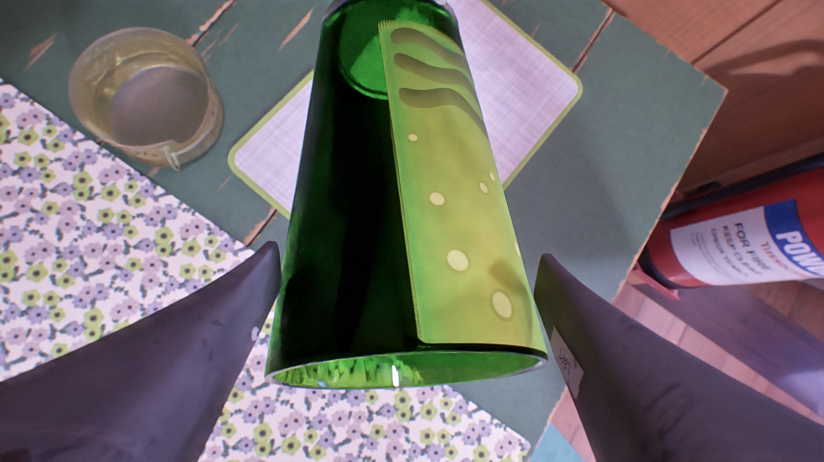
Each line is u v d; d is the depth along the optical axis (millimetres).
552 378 400
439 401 380
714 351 1244
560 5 473
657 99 469
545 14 469
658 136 461
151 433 70
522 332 122
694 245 667
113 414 68
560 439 1129
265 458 353
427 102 149
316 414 364
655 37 600
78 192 370
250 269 112
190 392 80
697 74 482
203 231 378
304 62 422
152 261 368
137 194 376
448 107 152
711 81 483
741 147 669
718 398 76
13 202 362
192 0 418
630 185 446
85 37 397
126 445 65
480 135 158
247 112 405
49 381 73
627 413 77
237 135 400
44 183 368
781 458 65
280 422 360
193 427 82
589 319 98
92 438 64
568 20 471
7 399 69
